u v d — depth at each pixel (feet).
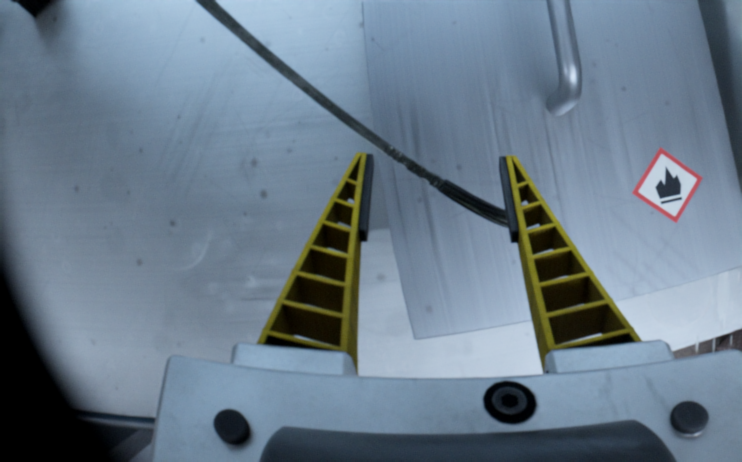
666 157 0.946
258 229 0.921
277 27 1.041
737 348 3.763
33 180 0.721
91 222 0.767
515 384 0.276
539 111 0.898
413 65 0.849
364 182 0.499
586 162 0.900
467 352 0.996
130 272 0.779
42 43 0.801
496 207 0.558
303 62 1.044
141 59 0.905
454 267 0.785
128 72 0.886
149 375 0.725
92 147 0.811
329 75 1.057
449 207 0.809
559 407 0.269
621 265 0.871
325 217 0.440
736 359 0.317
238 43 1.001
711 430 0.269
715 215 0.947
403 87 0.834
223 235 0.888
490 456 0.193
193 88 0.940
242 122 0.965
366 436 0.196
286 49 1.037
